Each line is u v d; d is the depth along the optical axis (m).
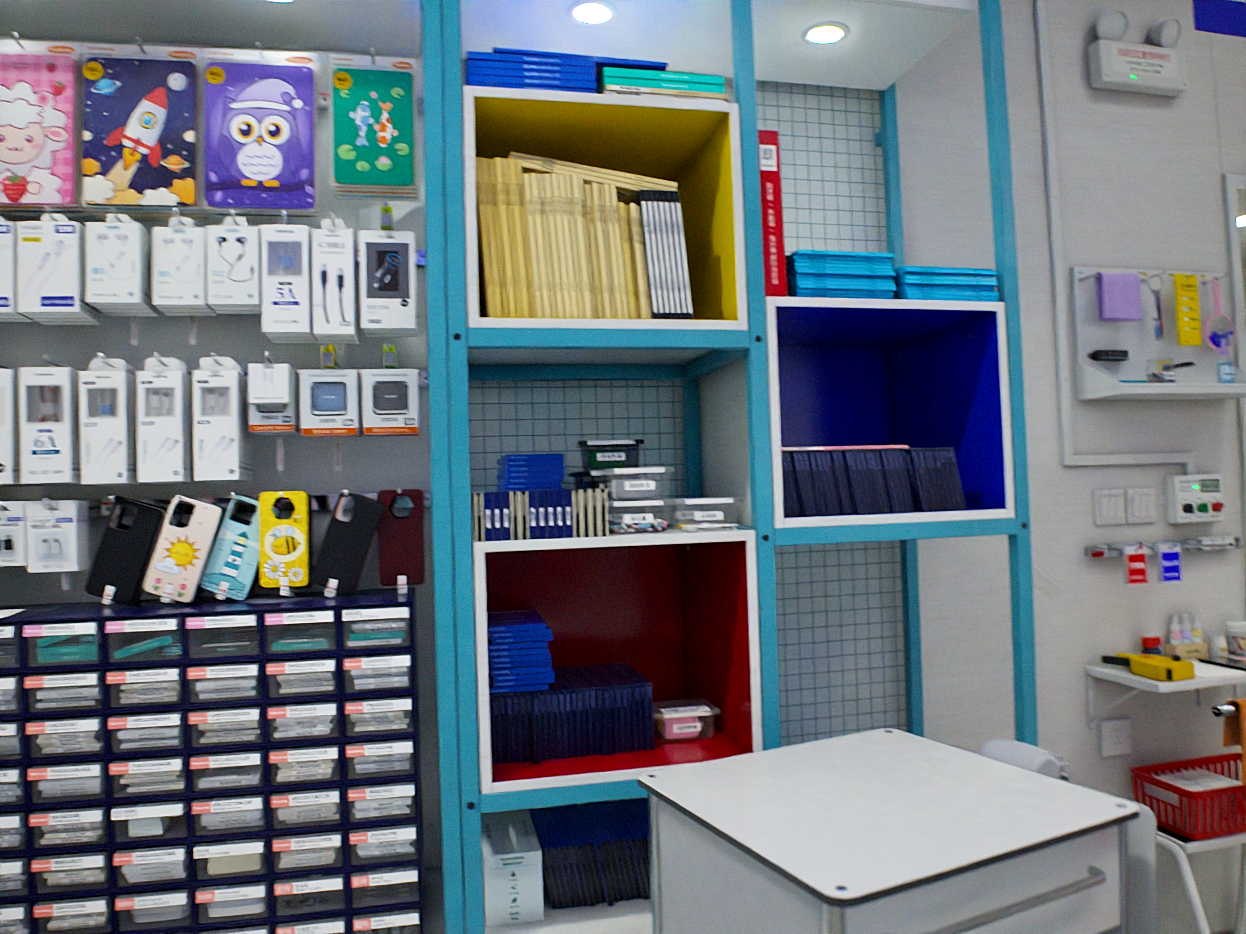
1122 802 1.015
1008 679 2.074
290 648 1.387
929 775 1.146
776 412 1.496
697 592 1.754
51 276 1.406
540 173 1.494
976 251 2.098
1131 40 2.223
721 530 1.518
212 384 1.463
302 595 1.558
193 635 1.387
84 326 1.620
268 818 1.366
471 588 1.375
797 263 1.540
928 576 2.039
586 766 1.442
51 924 1.299
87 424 1.416
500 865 1.476
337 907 1.393
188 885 1.335
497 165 1.429
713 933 1.035
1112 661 2.083
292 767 1.388
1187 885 1.867
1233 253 2.251
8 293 1.395
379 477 1.724
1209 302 2.225
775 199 1.521
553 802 1.390
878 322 1.677
